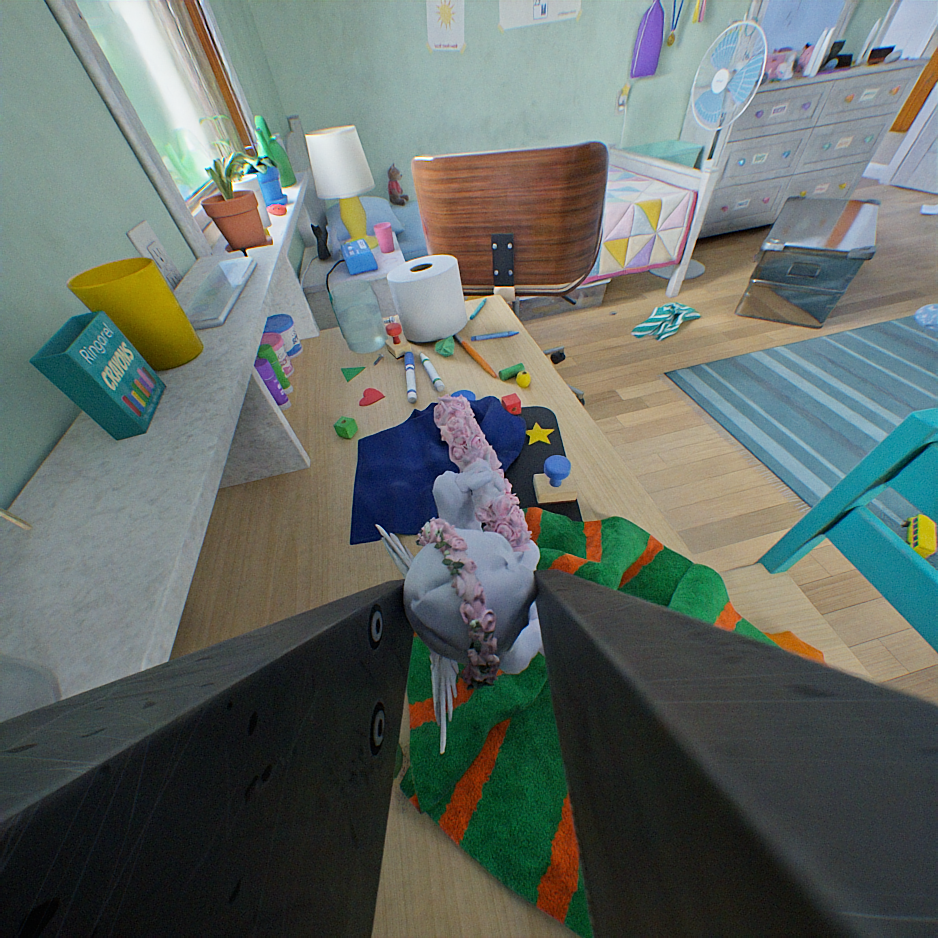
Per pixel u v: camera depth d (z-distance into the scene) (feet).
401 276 2.062
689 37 7.118
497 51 6.669
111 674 0.593
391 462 1.595
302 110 6.639
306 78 6.379
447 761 0.847
